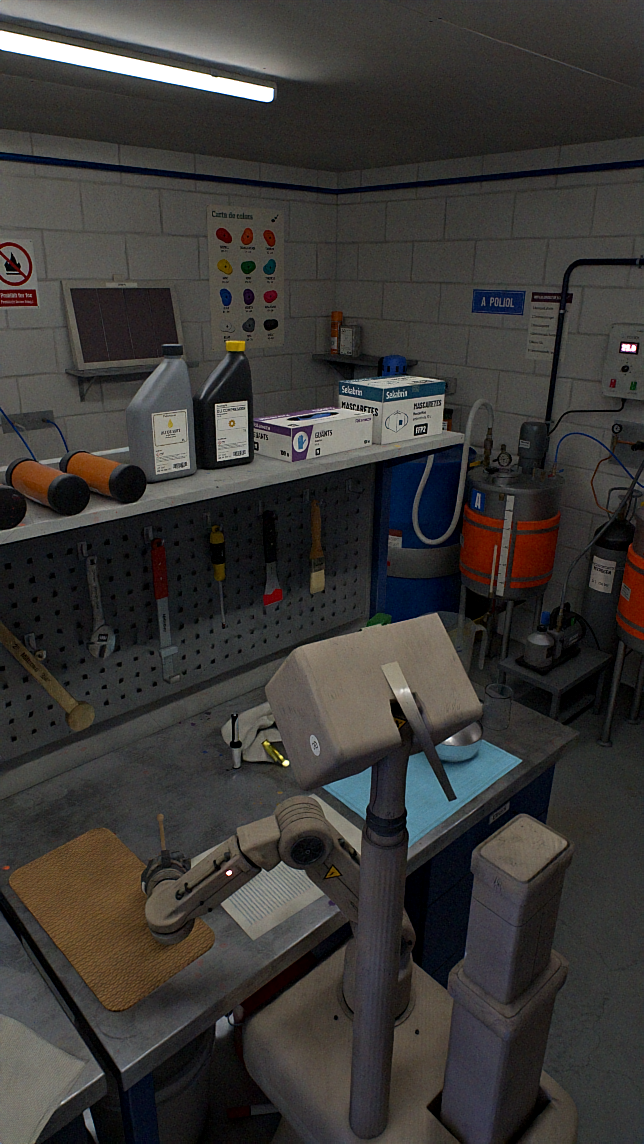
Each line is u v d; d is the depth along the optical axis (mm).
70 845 1330
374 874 807
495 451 3821
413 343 4036
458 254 3693
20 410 3327
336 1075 1048
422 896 1503
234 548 1633
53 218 3186
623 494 3367
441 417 1699
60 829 1373
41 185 3116
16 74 2128
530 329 3502
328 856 1004
